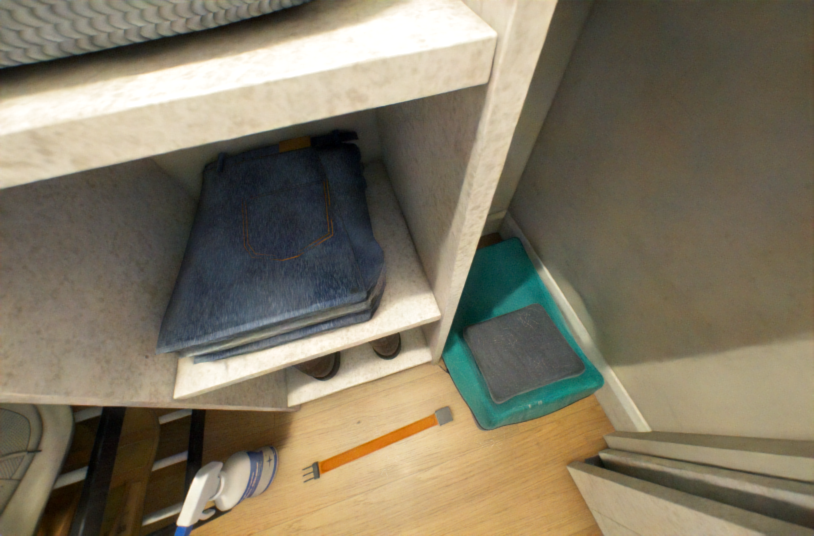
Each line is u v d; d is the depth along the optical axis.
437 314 0.376
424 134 0.225
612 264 0.540
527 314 0.680
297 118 0.103
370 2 0.120
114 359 0.284
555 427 0.653
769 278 0.327
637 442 0.540
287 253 0.335
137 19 0.087
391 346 0.587
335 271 0.316
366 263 0.330
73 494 0.509
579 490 0.580
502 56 0.103
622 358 0.582
